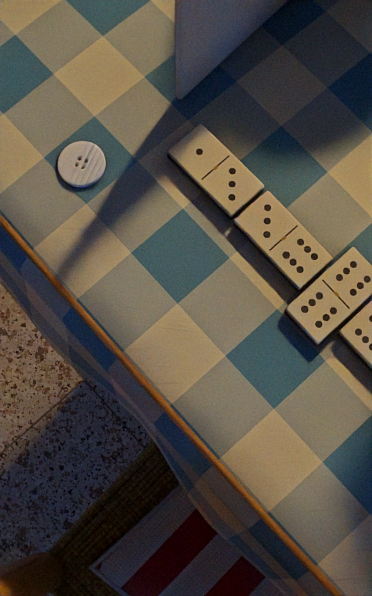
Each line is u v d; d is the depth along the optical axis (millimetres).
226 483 446
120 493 737
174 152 471
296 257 458
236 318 460
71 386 1210
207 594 680
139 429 1197
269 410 449
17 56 494
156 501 736
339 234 470
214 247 468
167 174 477
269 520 438
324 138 482
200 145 472
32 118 485
